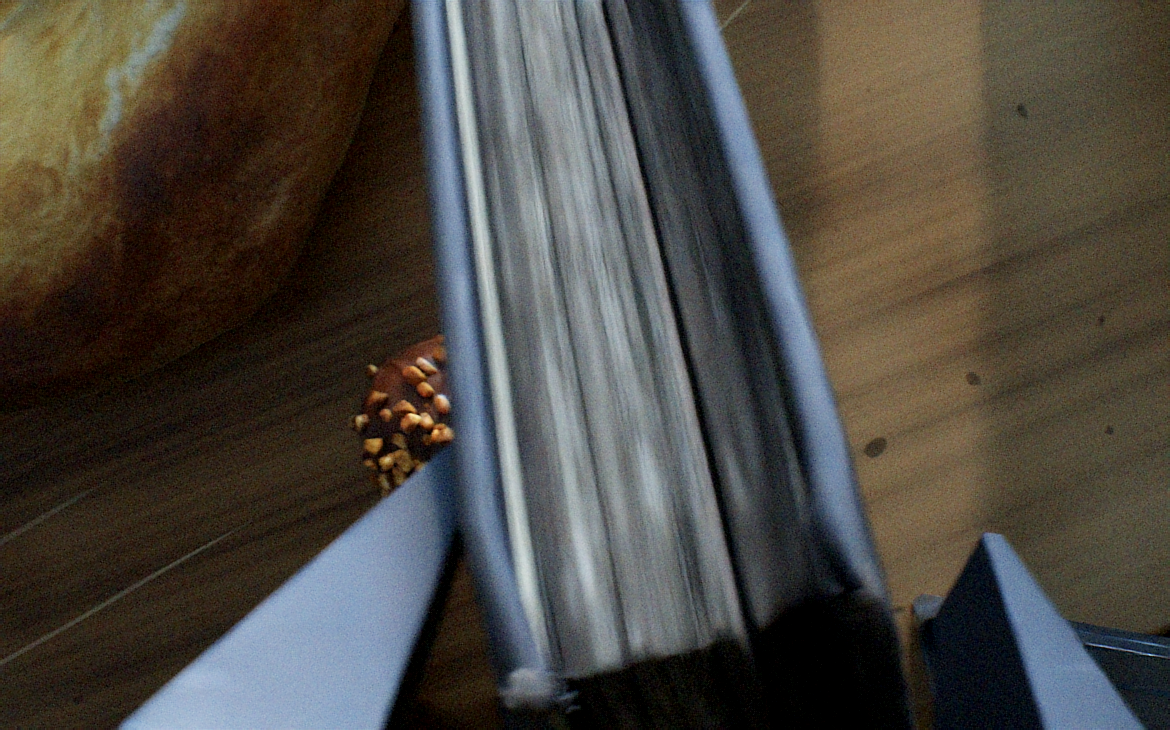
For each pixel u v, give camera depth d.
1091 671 0.108
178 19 0.265
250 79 0.266
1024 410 0.302
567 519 0.097
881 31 0.301
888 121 0.302
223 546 0.320
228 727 0.087
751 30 0.303
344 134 0.284
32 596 0.325
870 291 0.304
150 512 0.321
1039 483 0.302
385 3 0.278
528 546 0.097
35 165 0.273
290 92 0.270
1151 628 0.301
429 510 0.108
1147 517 0.300
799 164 0.304
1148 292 0.298
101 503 0.322
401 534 0.105
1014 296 0.301
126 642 0.323
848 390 0.305
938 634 0.125
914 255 0.303
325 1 0.268
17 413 0.323
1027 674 0.107
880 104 0.302
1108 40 0.296
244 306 0.290
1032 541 0.303
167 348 0.290
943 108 0.300
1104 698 0.106
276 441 0.317
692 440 0.099
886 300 0.304
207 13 0.263
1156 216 0.297
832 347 0.305
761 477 0.095
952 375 0.303
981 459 0.303
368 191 0.313
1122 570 0.301
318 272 0.315
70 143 0.271
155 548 0.321
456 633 0.315
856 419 0.305
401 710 0.104
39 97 0.276
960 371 0.303
